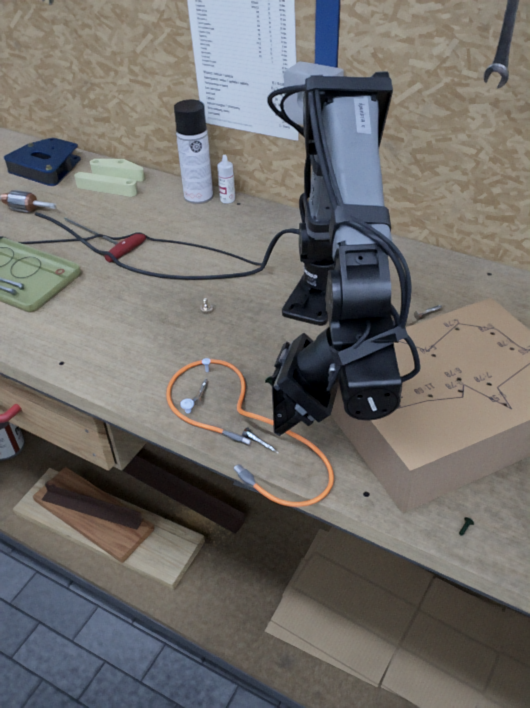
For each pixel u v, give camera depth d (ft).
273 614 4.973
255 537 5.435
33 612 5.596
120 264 4.047
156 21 4.182
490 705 4.463
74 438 3.793
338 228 2.398
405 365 3.007
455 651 4.721
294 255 4.101
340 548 5.317
